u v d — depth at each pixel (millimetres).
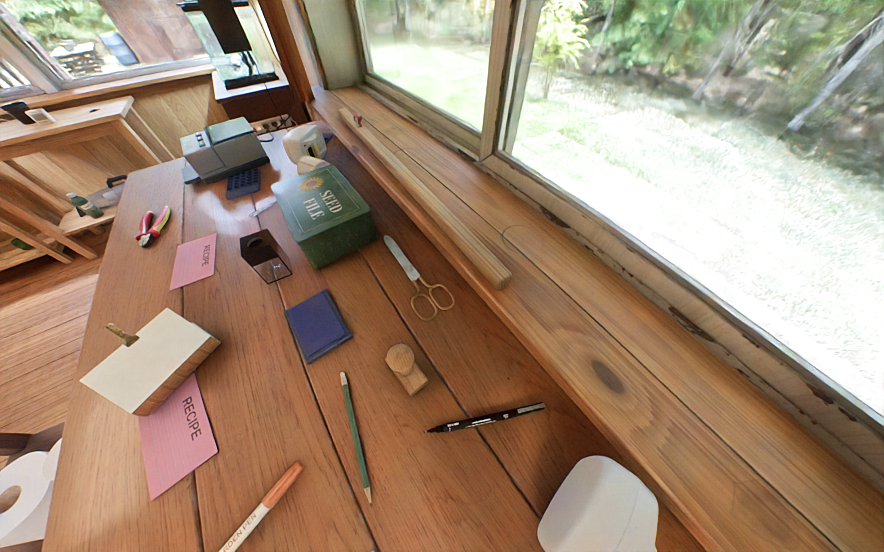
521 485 265
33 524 341
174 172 622
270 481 254
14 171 1092
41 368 953
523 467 276
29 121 980
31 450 453
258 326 365
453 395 330
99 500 230
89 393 292
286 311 373
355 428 288
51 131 958
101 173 1373
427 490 259
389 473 267
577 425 304
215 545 219
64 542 208
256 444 275
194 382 309
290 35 609
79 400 285
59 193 1308
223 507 237
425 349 359
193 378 311
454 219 368
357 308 393
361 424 296
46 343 1021
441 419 304
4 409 847
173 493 240
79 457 250
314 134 597
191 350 303
